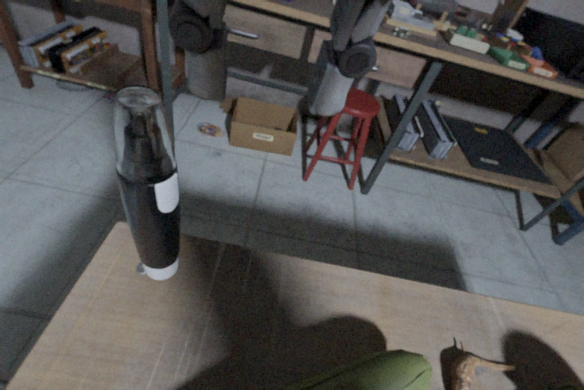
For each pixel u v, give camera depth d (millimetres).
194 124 1758
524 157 1736
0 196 1160
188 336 189
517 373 220
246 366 184
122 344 178
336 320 218
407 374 162
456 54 1063
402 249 1431
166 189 149
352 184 1624
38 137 1418
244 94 2048
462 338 230
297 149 1812
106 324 184
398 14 1093
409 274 1335
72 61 1585
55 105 1603
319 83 111
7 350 836
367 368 163
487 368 218
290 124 1911
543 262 1589
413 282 257
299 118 2073
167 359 178
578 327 263
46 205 1176
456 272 1405
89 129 1532
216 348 188
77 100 1674
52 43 1581
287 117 1876
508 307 261
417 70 1151
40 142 1397
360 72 104
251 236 1290
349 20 90
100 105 1688
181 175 1449
